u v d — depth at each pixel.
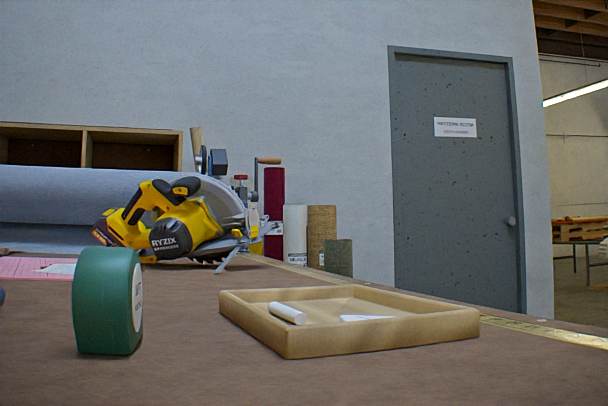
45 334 0.398
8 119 2.800
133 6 3.112
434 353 0.358
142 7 3.125
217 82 3.162
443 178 3.468
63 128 2.501
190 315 0.524
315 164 3.225
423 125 3.502
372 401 0.262
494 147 3.618
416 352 0.364
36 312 0.493
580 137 12.340
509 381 0.280
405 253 3.299
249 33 3.273
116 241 1.120
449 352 0.359
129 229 1.127
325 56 3.377
